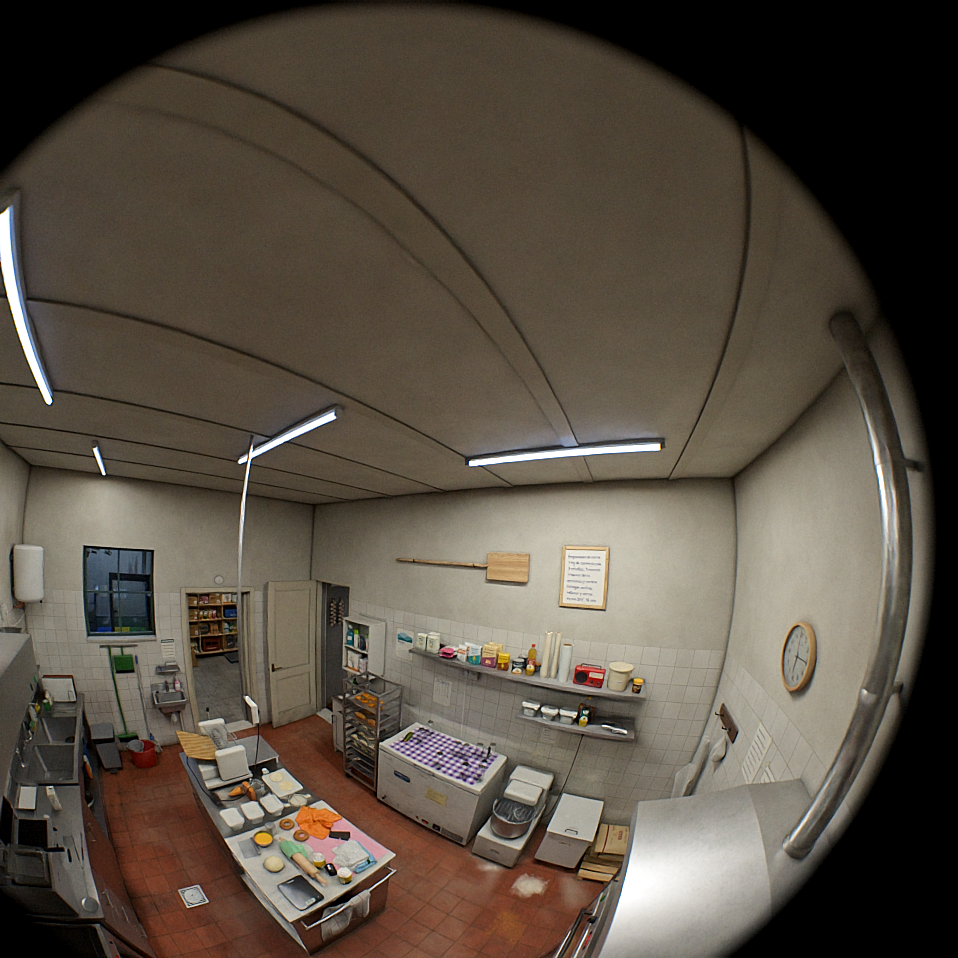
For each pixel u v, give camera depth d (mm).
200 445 1734
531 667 2146
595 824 1376
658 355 603
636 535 1897
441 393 1115
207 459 2075
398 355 875
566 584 2239
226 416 1319
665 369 651
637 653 1787
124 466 2106
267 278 515
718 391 612
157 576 2836
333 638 4855
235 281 503
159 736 2554
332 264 496
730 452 1018
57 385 667
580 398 987
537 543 2442
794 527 593
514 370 891
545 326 644
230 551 3579
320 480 2789
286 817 1399
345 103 117
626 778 1576
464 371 941
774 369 359
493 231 380
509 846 1505
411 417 1365
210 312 595
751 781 409
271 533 4043
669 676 1573
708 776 856
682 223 182
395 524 3500
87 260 249
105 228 199
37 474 1653
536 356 790
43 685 1439
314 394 1128
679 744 1359
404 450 1866
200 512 3265
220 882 1027
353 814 2241
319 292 586
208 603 6022
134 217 216
